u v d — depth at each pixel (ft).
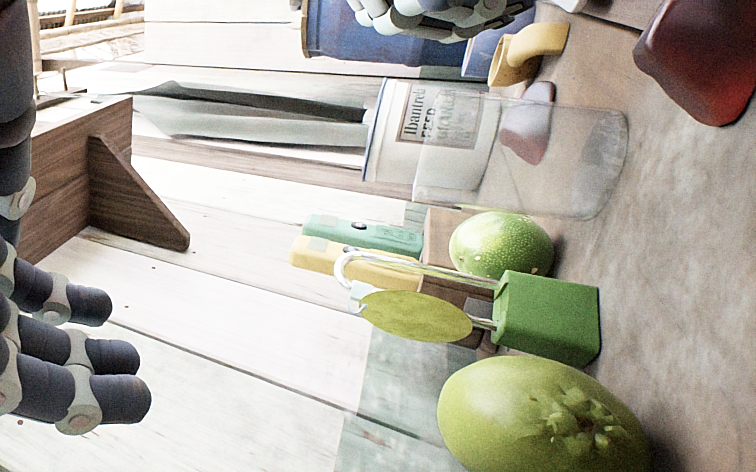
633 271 0.756
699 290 0.593
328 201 2.809
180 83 4.198
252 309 1.919
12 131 0.397
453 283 1.342
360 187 2.980
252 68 6.890
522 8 0.610
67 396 0.377
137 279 2.142
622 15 1.029
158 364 1.663
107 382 0.402
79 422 0.387
